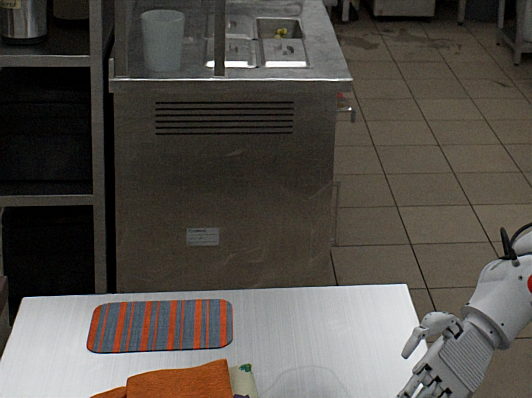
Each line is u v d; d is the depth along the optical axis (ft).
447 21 21.846
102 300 5.311
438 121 15.959
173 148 8.828
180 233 9.052
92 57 8.467
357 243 11.919
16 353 4.823
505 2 21.983
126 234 8.973
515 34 19.707
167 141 8.802
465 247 11.966
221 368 4.587
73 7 9.228
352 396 4.643
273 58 9.129
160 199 8.935
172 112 8.739
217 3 8.512
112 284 9.785
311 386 4.698
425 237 12.158
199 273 9.186
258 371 4.788
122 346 4.914
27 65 8.406
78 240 9.451
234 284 9.270
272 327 5.152
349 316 5.289
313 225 9.237
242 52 9.253
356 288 5.565
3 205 8.696
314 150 9.041
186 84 8.624
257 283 9.304
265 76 8.778
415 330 4.023
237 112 8.832
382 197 13.166
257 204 9.094
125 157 8.781
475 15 21.938
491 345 4.199
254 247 9.203
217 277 9.225
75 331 5.025
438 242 12.052
